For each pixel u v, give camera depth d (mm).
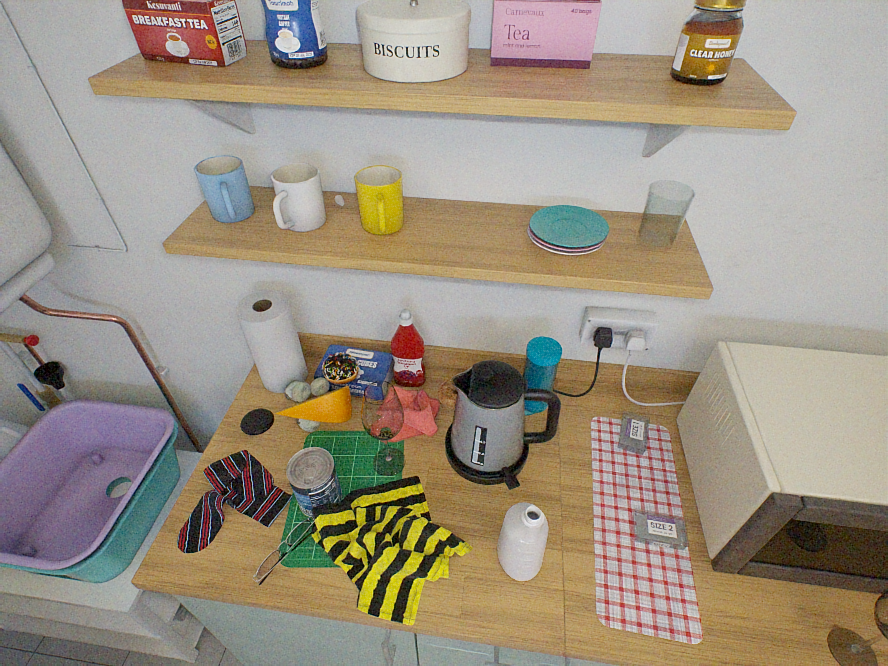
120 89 678
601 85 650
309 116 893
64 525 1377
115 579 1302
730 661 805
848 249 922
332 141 919
